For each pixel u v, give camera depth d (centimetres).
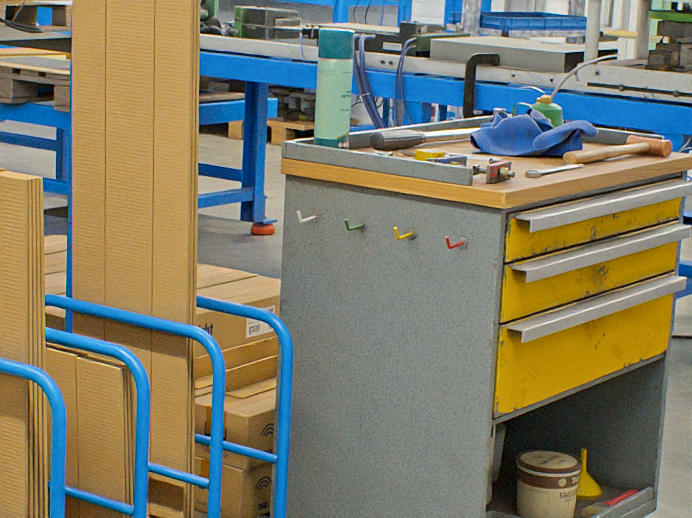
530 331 305.2
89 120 308.7
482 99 593.2
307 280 323.8
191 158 297.6
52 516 270.1
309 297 324.1
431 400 311.3
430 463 313.2
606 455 374.6
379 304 315.2
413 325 311.5
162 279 304.7
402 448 316.3
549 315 315.4
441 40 607.6
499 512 346.4
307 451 329.1
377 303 315.4
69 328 342.4
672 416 493.6
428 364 310.7
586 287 327.9
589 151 335.8
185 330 300.7
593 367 335.5
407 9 1013.2
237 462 346.5
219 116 734.4
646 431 368.4
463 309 305.0
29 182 267.2
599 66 569.6
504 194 296.1
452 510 311.8
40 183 269.1
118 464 289.2
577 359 329.4
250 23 660.5
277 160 952.0
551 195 309.4
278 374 330.7
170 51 295.4
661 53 561.4
